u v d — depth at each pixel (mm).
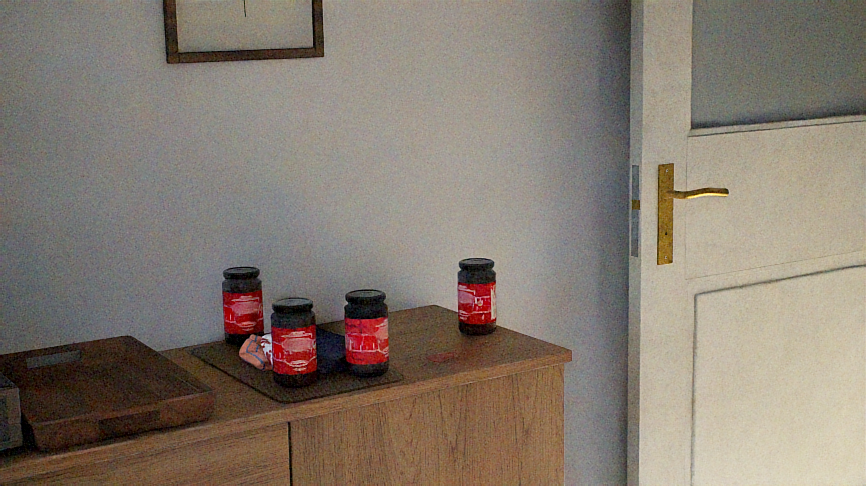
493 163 2579
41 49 2053
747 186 2714
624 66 2731
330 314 2421
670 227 2611
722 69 2651
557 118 2652
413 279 2514
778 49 2725
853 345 2977
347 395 1942
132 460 1774
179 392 1934
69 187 2111
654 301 2626
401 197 2470
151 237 2202
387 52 2406
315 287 2395
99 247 2154
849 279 2935
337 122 2369
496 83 2554
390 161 2445
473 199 2565
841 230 2887
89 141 2118
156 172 2190
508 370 2102
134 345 2118
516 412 2140
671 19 2536
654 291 2622
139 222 2187
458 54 2494
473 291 2254
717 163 2659
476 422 2097
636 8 2514
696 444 2760
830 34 2799
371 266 2456
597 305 2789
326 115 2354
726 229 2701
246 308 2204
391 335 2294
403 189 2470
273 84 2286
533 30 2585
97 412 1738
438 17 2456
